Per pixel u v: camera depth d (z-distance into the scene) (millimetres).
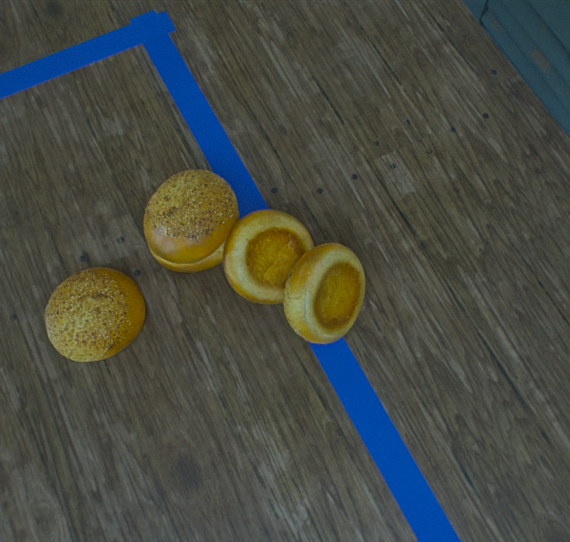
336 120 609
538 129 605
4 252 560
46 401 514
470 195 580
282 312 541
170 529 480
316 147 598
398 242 564
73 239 564
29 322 537
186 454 500
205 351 529
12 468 496
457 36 644
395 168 590
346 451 501
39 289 548
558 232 568
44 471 495
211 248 498
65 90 620
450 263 557
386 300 545
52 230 568
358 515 484
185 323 537
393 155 595
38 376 521
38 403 514
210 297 546
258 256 508
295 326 494
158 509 485
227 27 648
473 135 603
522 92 620
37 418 509
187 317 539
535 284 550
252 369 524
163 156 594
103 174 588
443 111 612
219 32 645
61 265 556
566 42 746
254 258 506
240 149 597
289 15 653
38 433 505
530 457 499
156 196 509
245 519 483
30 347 530
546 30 783
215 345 531
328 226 569
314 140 601
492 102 616
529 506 487
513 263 557
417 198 579
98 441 503
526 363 526
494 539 478
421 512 485
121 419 509
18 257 558
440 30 647
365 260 558
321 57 635
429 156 595
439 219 572
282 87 622
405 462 498
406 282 551
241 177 586
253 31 646
